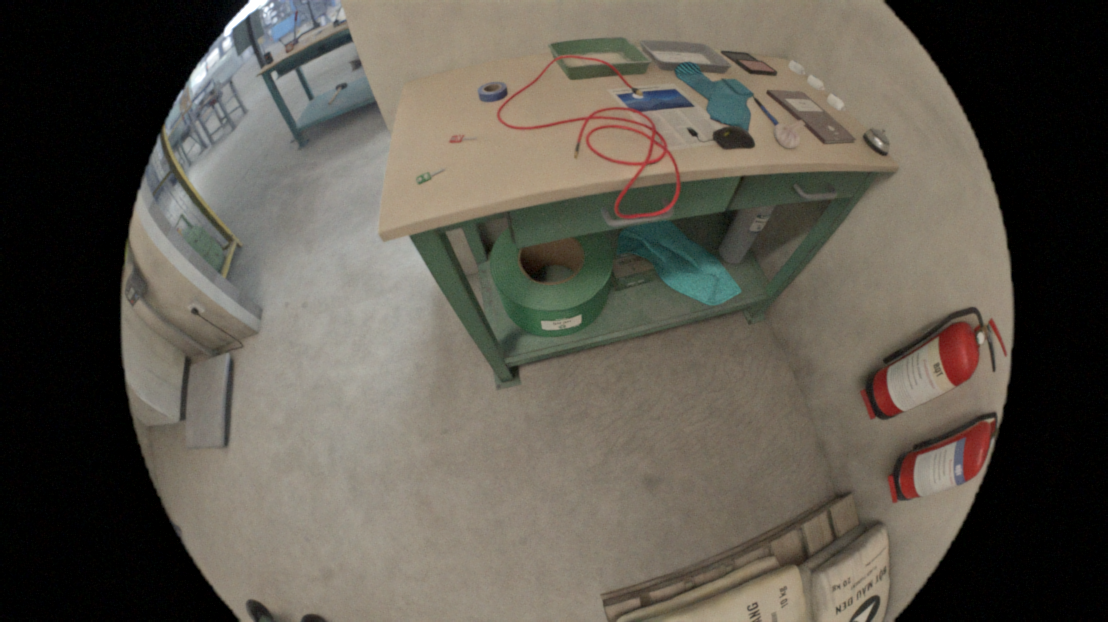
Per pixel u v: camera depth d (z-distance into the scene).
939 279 0.551
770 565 0.789
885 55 0.449
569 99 0.624
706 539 1.026
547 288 1.060
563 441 1.209
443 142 0.569
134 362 0.706
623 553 1.022
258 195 1.962
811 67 0.752
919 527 0.558
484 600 0.944
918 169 0.530
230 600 0.665
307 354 1.368
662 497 1.106
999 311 0.317
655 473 1.147
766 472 1.120
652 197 0.606
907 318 0.690
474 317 0.829
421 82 0.704
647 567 0.994
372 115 2.290
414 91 0.683
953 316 0.457
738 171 0.541
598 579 0.982
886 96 0.532
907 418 0.703
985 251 0.355
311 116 2.104
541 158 0.534
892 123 0.557
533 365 1.341
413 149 0.565
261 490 1.064
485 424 1.239
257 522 0.989
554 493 1.125
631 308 1.238
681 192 0.609
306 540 0.991
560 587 0.971
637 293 1.265
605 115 0.594
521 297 1.047
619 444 1.199
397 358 1.360
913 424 0.676
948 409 0.533
